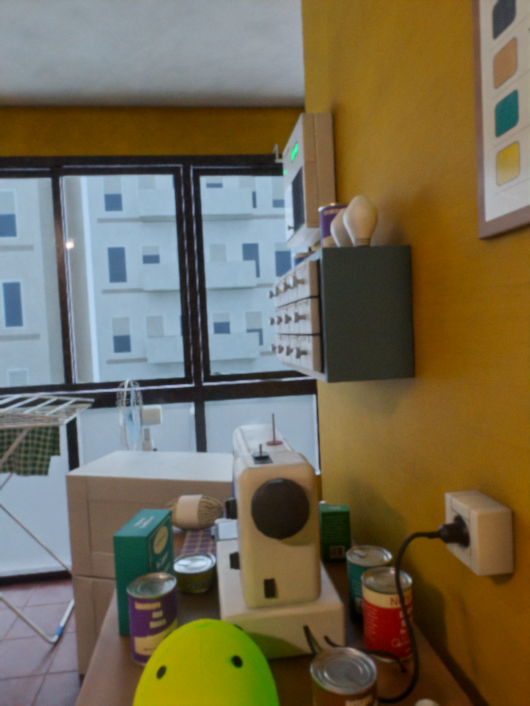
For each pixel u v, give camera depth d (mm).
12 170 2541
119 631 821
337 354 854
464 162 679
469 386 697
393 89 901
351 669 562
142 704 563
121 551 813
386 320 862
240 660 580
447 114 717
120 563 814
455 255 715
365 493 1192
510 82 552
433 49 747
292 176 1437
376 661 728
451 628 790
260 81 2363
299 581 748
